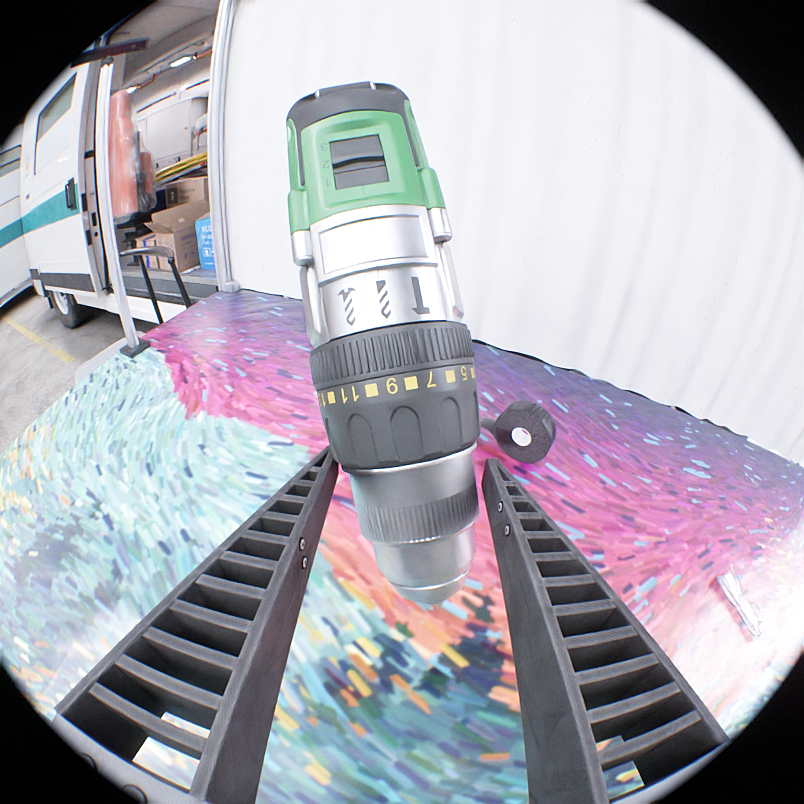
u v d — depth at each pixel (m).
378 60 0.464
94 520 0.348
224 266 0.862
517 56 0.383
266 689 0.053
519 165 0.518
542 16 0.300
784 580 0.283
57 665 0.180
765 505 0.416
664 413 0.616
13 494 0.329
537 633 0.063
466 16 0.349
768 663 0.186
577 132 0.439
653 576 0.348
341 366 0.107
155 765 0.143
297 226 0.105
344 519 0.411
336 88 0.099
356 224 0.099
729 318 0.482
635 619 0.057
